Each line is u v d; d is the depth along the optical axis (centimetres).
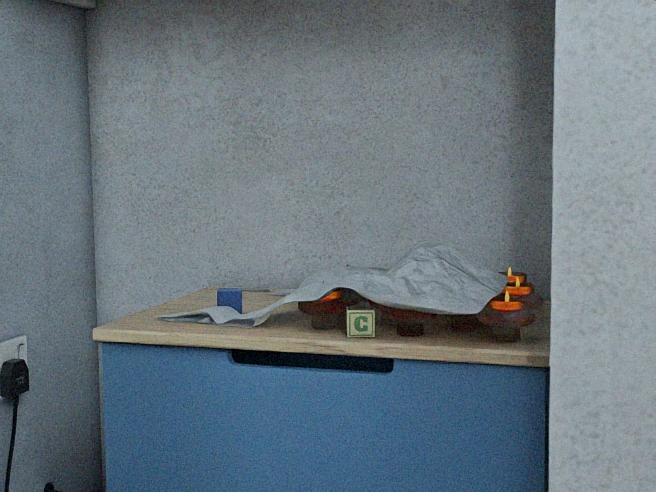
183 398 127.5
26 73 153.6
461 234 154.6
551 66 147.9
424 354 116.1
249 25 161.3
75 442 169.8
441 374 117.0
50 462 162.5
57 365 163.8
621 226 81.0
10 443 149.5
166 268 170.5
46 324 160.3
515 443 115.3
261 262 165.2
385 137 156.5
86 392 172.8
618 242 81.2
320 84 158.8
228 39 162.6
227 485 127.0
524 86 149.3
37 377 158.3
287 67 160.1
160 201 169.5
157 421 129.0
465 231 154.4
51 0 158.8
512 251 152.5
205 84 164.7
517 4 148.3
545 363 112.0
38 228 157.5
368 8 155.1
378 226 158.5
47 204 159.8
